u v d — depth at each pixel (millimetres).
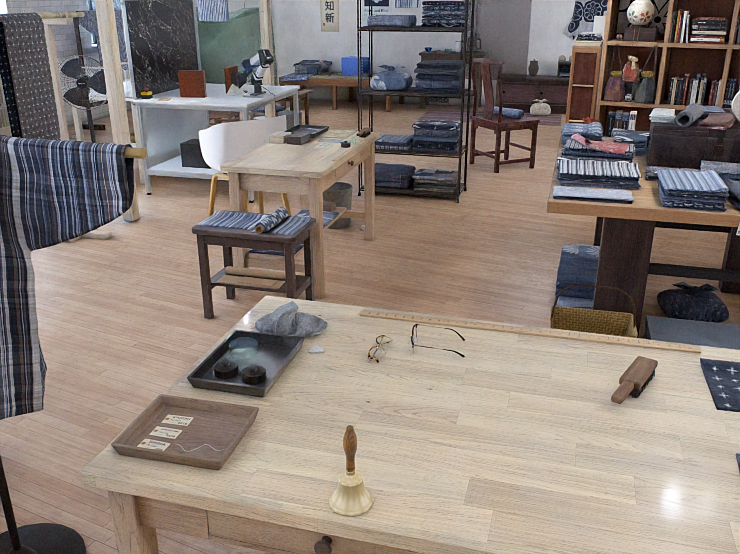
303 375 1753
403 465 1422
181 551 2304
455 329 1989
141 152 1590
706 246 5020
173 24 6464
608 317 3614
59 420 3003
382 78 5907
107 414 3045
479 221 5561
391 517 1283
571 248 4230
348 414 1593
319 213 3981
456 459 1440
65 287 4338
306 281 3913
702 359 1789
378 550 1324
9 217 1734
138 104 5992
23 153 1667
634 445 1484
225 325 3848
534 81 10224
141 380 3309
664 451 1465
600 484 1368
